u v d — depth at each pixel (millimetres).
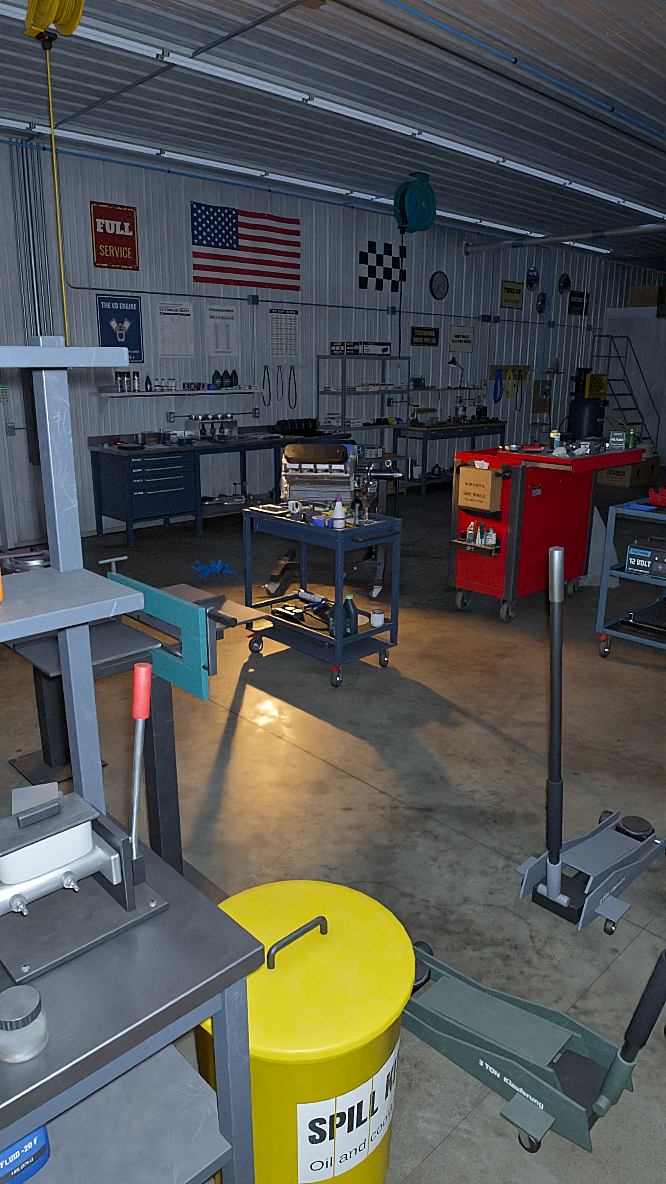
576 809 3034
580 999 2104
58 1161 1141
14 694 4062
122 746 3520
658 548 4288
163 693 2160
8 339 6886
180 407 8279
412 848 2786
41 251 6914
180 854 2331
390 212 9758
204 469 8668
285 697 4057
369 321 9941
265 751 3487
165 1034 1026
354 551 7249
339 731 3683
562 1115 1651
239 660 4561
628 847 2612
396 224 9904
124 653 1969
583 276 13215
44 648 1999
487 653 4695
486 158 6937
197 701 4001
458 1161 1658
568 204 9196
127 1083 1277
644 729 3710
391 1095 1513
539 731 3690
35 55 4768
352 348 9259
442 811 3021
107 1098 1249
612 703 4000
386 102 5692
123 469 7190
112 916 1120
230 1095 1137
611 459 4939
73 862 1094
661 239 11500
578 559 5640
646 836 2703
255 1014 1352
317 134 6465
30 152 6648
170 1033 1033
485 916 2436
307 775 3285
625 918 2422
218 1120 1214
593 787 3194
